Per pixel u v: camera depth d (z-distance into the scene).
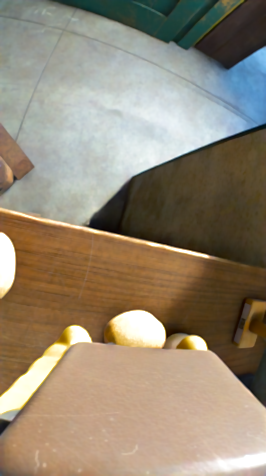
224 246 0.446
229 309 0.260
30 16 0.804
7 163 0.796
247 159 0.428
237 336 0.260
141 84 1.096
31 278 0.174
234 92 1.337
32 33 0.833
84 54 0.958
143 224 0.856
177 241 0.614
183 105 1.204
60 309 0.186
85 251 0.189
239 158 0.450
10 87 0.851
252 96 1.403
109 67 1.018
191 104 1.223
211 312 0.250
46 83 0.915
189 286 0.234
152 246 0.212
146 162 1.161
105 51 0.995
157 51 1.102
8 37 0.789
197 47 1.164
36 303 0.177
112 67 1.024
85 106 1.005
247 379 0.293
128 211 1.055
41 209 0.991
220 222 0.472
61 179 1.010
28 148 0.932
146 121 1.133
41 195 0.983
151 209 0.817
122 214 1.133
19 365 0.175
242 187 0.429
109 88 1.036
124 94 1.069
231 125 1.349
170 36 1.043
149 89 1.116
